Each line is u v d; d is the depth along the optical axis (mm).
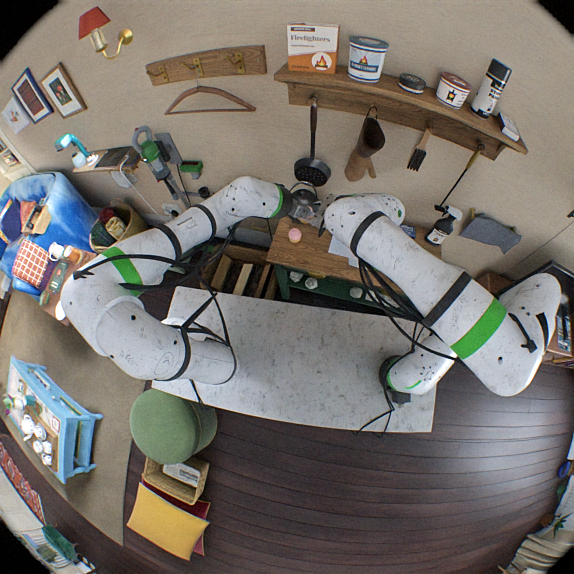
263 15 398
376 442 1345
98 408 1380
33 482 947
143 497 962
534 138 461
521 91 348
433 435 1335
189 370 421
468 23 246
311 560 1021
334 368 891
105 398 1416
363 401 845
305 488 1250
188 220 540
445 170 788
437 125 612
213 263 1489
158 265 459
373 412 829
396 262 413
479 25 232
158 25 391
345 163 932
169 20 381
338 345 920
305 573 967
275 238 1111
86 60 438
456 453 1270
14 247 1481
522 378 261
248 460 1319
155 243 452
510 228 897
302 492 1239
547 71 212
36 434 821
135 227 1526
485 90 378
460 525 1025
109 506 1070
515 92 365
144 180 1336
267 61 564
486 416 1343
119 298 328
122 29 357
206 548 1038
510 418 1311
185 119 844
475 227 930
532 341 261
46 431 890
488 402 1379
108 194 1580
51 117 713
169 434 1023
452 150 692
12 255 1440
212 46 510
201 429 1126
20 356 1471
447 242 1194
